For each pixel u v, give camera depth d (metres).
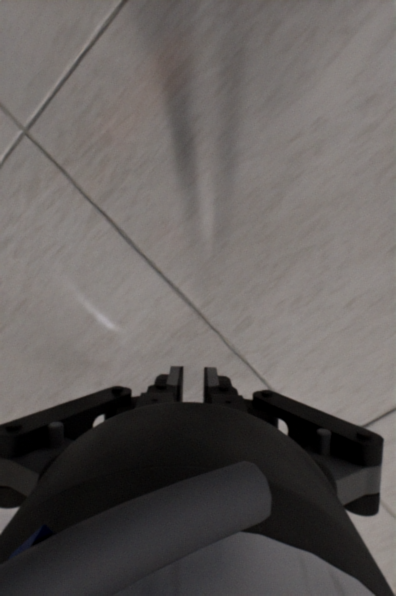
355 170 0.231
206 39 0.221
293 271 0.256
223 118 0.233
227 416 0.083
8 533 0.059
